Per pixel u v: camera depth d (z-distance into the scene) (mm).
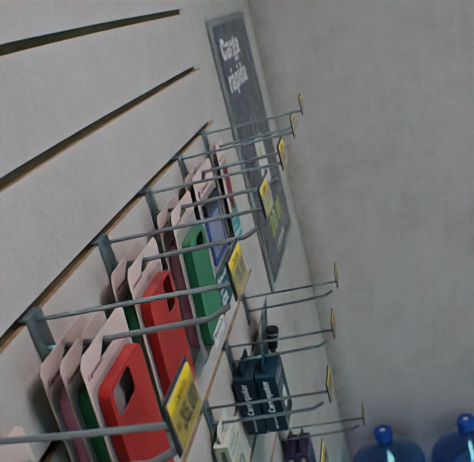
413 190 2038
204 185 947
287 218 1852
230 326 1073
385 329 2236
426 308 2184
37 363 495
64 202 583
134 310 627
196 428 825
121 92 759
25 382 473
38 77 567
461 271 2115
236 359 1059
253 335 1199
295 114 2005
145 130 820
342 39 1897
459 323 2186
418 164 2004
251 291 1241
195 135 1088
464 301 2153
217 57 1329
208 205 929
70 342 503
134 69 814
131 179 749
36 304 532
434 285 2148
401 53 1886
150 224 786
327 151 2033
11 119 513
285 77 1966
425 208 2054
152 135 843
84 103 655
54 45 606
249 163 1461
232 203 1120
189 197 833
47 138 569
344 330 2261
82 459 498
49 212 553
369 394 2346
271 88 1985
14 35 534
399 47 1880
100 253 639
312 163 2055
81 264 596
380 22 1861
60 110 601
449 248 2092
